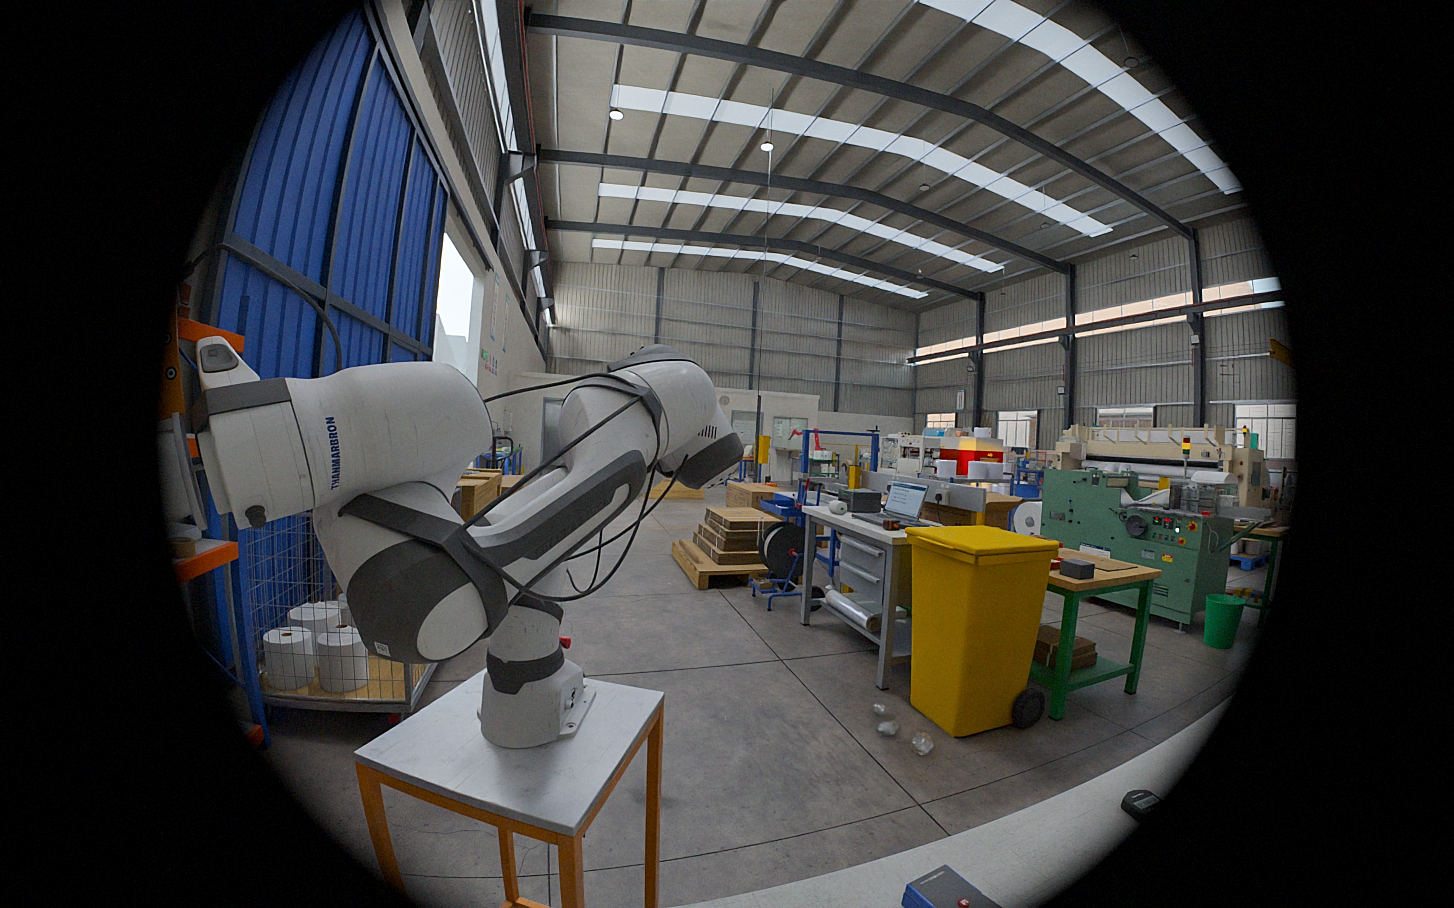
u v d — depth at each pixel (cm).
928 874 49.4
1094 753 189.1
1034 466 1251.0
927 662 228.8
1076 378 2242.0
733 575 462.1
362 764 63.2
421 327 484.6
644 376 51.7
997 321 2728.5
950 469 612.4
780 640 317.7
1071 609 219.0
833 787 176.3
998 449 994.6
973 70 1180.1
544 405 1284.5
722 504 926.9
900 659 258.4
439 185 506.7
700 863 137.4
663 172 1649.2
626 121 1432.7
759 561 449.3
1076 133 1344.7
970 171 1674.3
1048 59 1095.5
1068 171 1533.7
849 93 1313.9
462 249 706.0
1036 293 2472.2
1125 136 1297.4
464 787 60.8
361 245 331.0
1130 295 1979.6
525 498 71.0
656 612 356.4
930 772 184.8
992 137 1465.3
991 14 972.2
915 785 176.9
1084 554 275.5
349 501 32.2
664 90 1291.8
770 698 243.6
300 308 259.1
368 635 28.0
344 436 28.3
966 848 57.1
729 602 387.4
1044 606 396.6
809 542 345.2
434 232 510.6
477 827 141.9
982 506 270.9
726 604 381.6
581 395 48.0
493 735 72.0
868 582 272.6
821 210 2130.1
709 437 63.9
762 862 138.8
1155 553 346.8
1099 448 931.5
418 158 426.2
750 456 1228.0
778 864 138.1
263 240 213.0
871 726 219.7
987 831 60.0
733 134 1527.3
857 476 385.7
